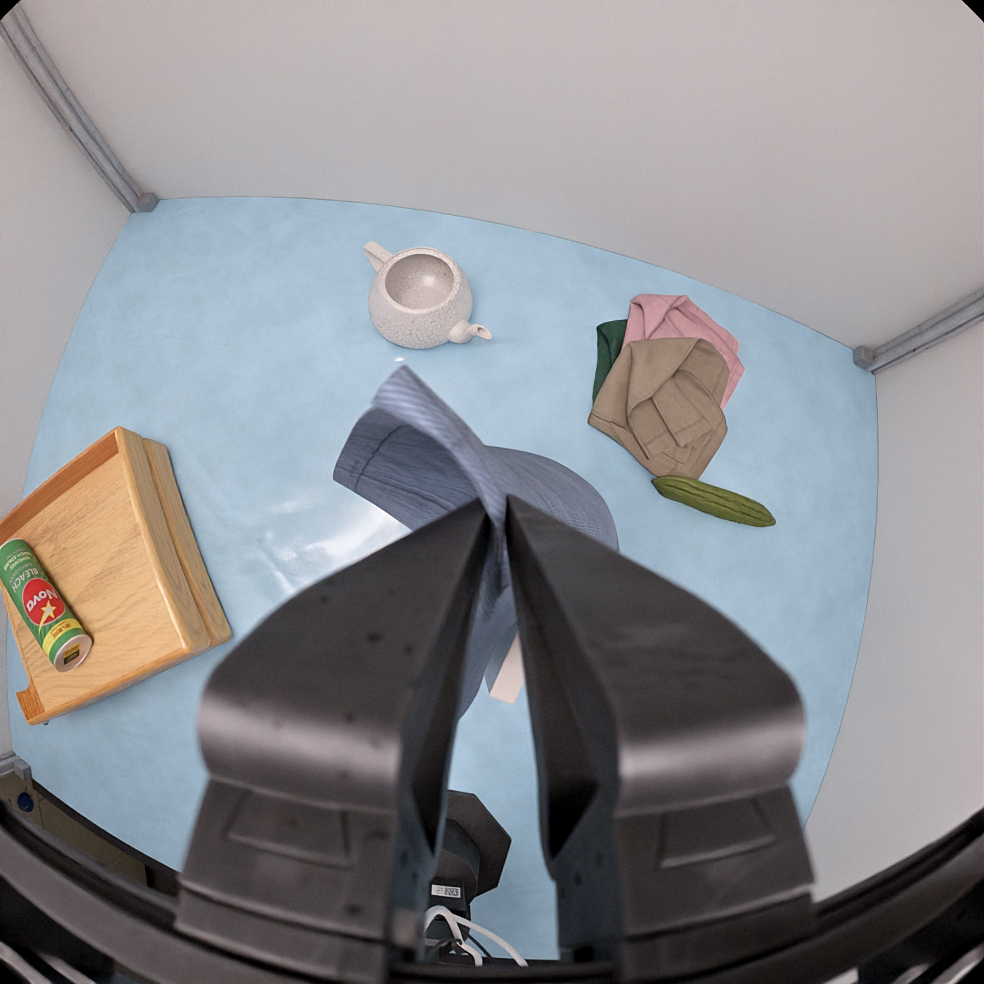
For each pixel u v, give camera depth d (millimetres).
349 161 525
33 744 455
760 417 611
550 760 67
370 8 280
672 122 373
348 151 505
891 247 401
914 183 291
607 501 578
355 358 581
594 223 578
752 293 618
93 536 454
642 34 274
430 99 408
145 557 458
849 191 358
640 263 631
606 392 567
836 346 644
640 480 584
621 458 586
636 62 310
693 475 577
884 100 220
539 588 70
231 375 567
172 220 595
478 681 290
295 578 539
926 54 135
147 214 595
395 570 64
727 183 432
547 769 66
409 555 69
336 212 611
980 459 395
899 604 513
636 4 241
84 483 462
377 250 524
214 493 545
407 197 593
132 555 457
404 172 541
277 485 552
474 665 218
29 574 392
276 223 603
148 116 396
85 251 522
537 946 481
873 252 426
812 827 511
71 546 449
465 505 97
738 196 445
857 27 160
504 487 103
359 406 573
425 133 464
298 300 587
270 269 591
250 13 265
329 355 579
